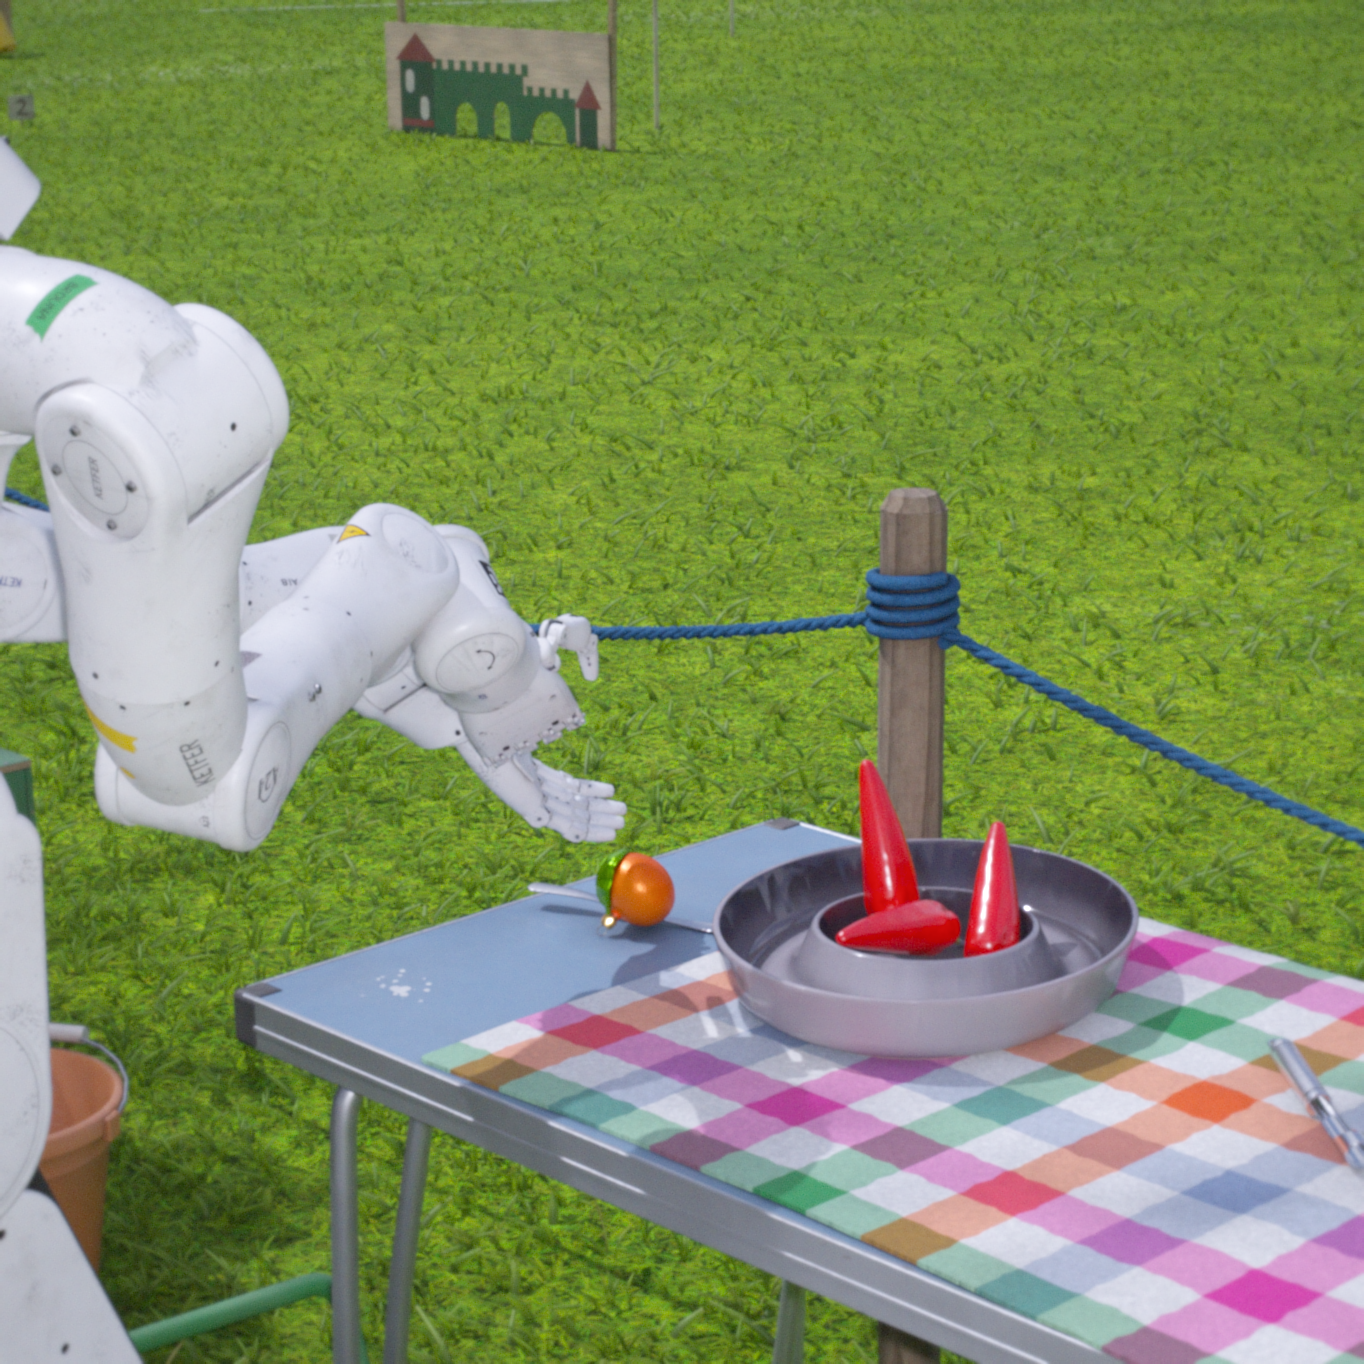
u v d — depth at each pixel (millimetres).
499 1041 2358
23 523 2118
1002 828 2495
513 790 2458
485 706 2236
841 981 2379
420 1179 2463
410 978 2500
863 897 2504
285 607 2030
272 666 1936
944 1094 2247
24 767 3506
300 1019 2420
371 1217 3538
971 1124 2196
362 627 2047
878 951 2497
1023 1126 2191
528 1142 2244
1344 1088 2239
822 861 2580
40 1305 1955
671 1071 2296
